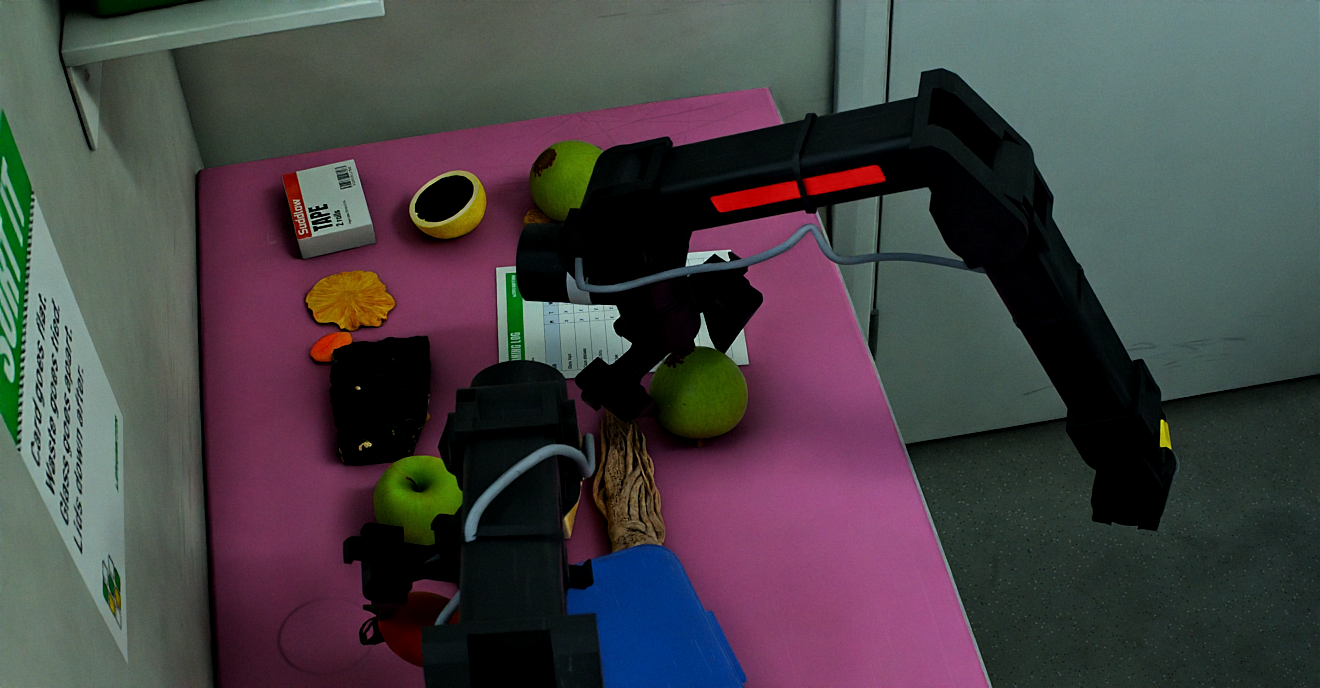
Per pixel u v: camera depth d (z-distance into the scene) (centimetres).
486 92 192.2
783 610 145.7
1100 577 234.7
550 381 113.4
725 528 151.5
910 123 123.8
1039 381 245.1
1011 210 123.8
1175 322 240.9
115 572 114.1
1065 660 226.3
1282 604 230.1
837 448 156.8
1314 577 232.7
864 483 154.1
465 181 174.5
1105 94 207.5
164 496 137.1
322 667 143.4
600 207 132.3
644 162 134.0
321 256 175.2
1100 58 203.2
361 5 124.5
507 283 171.5
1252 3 200.5
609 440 157.3
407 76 188.7
